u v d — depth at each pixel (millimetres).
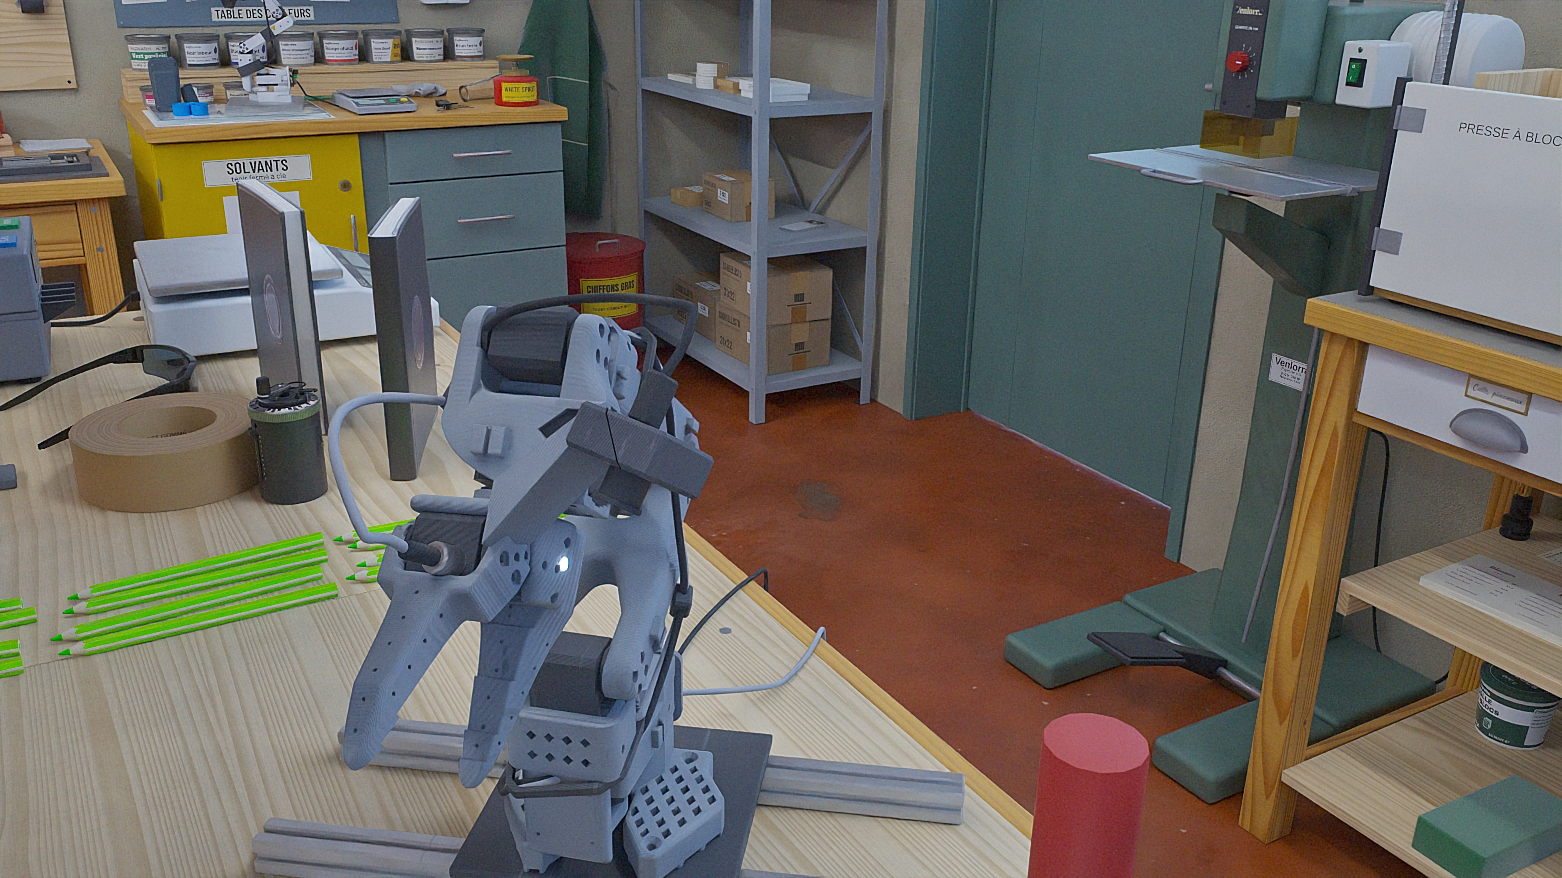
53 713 786
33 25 3265
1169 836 2101
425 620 434
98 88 3392
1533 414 1592
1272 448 2407
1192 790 2195
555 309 491
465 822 698
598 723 560
